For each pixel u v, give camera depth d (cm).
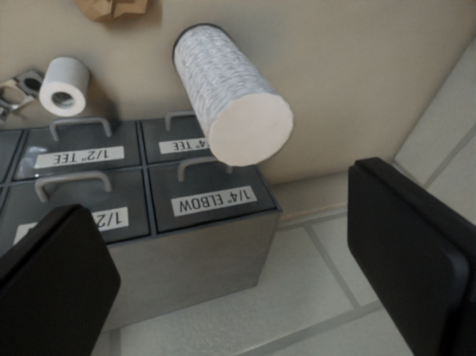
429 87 62.9
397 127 69.4
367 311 49.3
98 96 39.0
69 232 6.4
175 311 45.2
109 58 36.2
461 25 53.4
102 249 7.6
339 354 43.5
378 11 45.1
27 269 5.1
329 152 66.8
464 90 60.4
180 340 42.2
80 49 34.4
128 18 32.0
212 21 37.4
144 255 29.3
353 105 58.3
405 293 5.4
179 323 43.9
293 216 61.8
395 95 60.8
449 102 63.7
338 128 61.8
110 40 34.8
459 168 63.7
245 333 44.0
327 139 63.1
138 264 30.1
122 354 40.0
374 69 53.4
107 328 38.3
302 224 62.4
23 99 36.0
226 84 25.8
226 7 36.8
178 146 39.3
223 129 25.5
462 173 63.3
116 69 37.4
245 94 24.0
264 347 43.0
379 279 6.5
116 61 36.7
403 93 61.2
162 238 28.3
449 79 63.0
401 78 57.7
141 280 32.6
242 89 24.6
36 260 5.3
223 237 32.3
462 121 61.7
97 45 34.7
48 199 29.7
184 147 39.3
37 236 5.8
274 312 47.0
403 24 48.5
